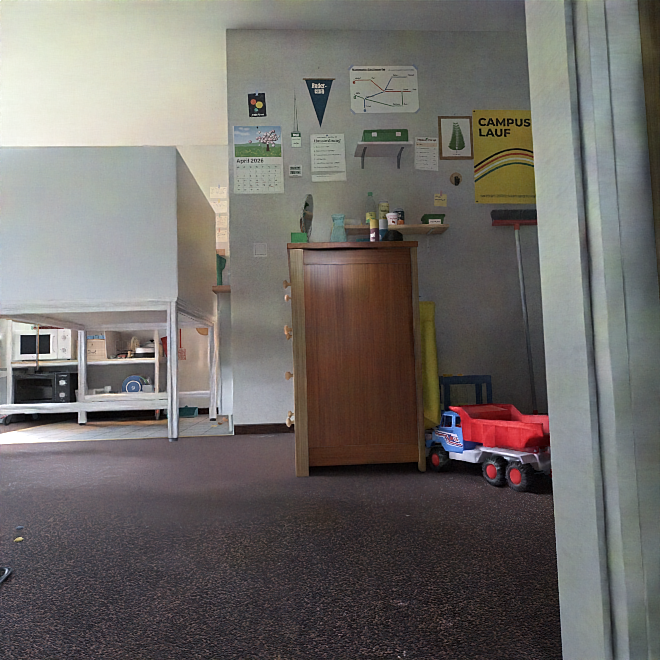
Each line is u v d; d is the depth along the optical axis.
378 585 0.916
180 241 3.135
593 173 0.569
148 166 3.075
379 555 1.063
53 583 0.970
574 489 0.625
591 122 0.570
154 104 4.321
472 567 0.985
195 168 5.098
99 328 4.239
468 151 3.423
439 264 3.376
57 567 1.052
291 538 1.189
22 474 2.097
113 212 3.050
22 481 1.953
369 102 3.422
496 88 3.480
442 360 3.334
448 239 3.391
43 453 2.672
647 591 0.534
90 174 3.060
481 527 1.227
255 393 3.253
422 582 0.923
